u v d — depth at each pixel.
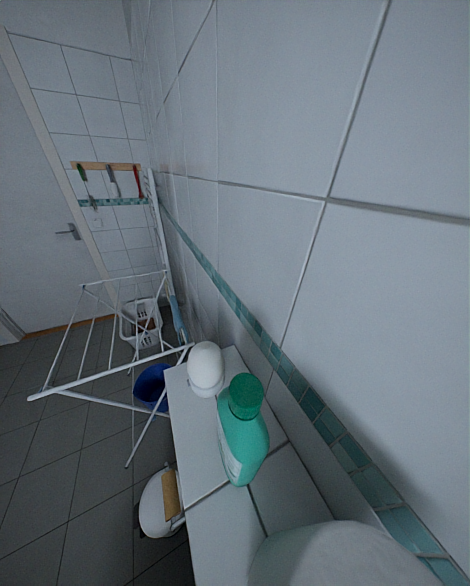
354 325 0.148
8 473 1.014
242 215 0.278
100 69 1.122
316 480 0.248
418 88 0.090
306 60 0.138
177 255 1.128
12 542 0.829
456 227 0.089
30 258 1.538
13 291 1.612
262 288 0.270
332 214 0.145
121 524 0.878
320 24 0.124
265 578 0.131
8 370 1.522
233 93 0.232
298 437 0.267
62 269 1.679
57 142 1.205
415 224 0.102
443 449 0.112
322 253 0.161
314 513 0.230
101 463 1.057
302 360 0.220
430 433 0.116
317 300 0.178
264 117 0.191
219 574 0.194
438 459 0.115
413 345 0.115
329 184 0.143
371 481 0.166
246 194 0.255
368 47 0.104
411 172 0.099
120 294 1.956
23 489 0.966
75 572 0.772
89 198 1.426
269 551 0.160
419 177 0.096
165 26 0.416
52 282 1.701
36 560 0.793
